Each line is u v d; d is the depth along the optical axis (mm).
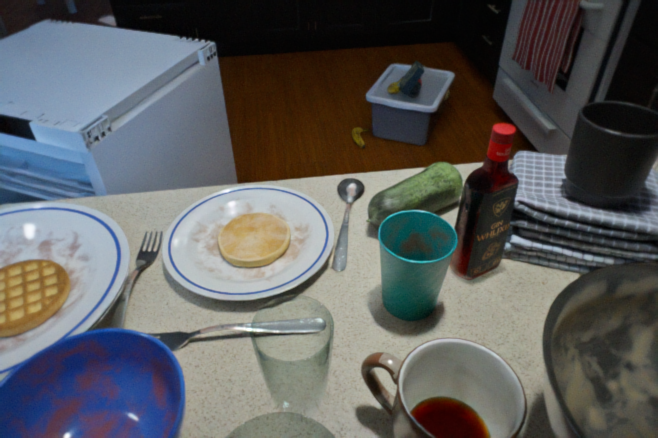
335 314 518
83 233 587
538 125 2255
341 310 522
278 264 568
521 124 2409
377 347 486
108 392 435
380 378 460
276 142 2527
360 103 2837
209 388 455
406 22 3303
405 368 372
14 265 546
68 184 1191
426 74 2632
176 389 409
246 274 557
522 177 597
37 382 409
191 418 433
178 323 513
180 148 1331
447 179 620
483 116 2699
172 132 1283
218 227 619
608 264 545
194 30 3179
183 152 1348
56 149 1074
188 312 524
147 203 668
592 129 494
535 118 2210
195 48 1337
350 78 3094
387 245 506
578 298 408
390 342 491
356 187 672
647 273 416
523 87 2349
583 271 553
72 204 624
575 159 525
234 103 2862
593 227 522
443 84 2537
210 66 1381
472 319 511
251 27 3193
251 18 3158
